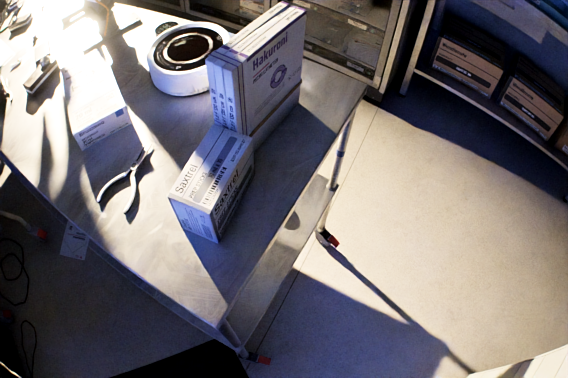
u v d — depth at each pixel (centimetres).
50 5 109.2
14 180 167.0
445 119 195.8
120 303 140.6
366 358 134.3
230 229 66.0
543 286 147.4
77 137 69.3
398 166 178.5
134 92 81.8
